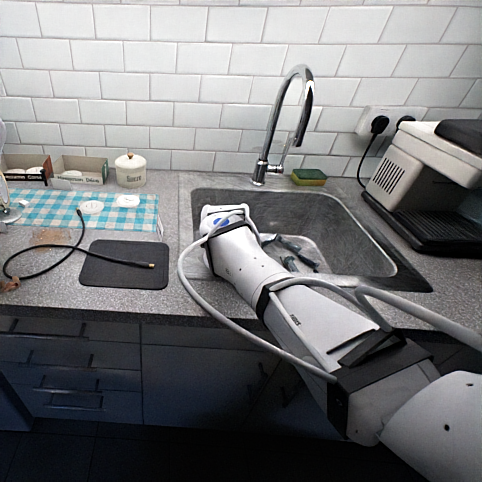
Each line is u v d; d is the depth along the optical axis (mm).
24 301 553
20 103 895
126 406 937
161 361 733
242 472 1053
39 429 1147
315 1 705
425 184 707
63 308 544
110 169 1010
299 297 362
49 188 898
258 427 983
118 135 941
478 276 627
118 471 1048
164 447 1106
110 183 930
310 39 752
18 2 740
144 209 811
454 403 193
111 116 904
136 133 934
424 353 268
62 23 760
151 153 974
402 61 773
